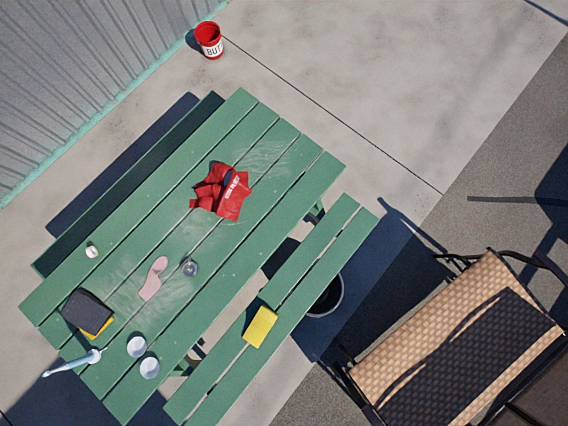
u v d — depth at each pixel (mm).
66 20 1773
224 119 1510
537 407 1289
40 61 1822
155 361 1236
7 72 1726
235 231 1366
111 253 1353
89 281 1323
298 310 1551
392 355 1448
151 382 1217
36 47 1739
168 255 1345
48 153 2242
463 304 1504
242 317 1548
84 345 1257
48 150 2240
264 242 1351
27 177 2232
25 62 1759
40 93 1942
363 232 1646
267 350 1506
